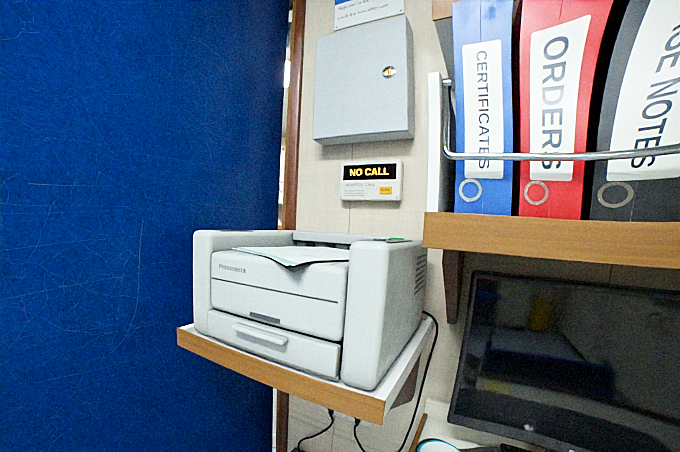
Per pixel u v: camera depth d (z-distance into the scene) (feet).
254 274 1.502
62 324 1.393
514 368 1.516
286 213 2.905
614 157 0.798
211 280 1.691
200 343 1.679
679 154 0.783
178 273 2.065
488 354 1.598
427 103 2.161
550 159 0.899
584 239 0.853
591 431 1.310
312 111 2.724
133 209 1.725
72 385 1.438
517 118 1.082
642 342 1.195
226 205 2.403
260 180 2.729
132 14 1.485
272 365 1.393
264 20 2.485
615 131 0.843
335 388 1.214
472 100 1.090
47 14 1.168
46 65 1.186
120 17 1.432
